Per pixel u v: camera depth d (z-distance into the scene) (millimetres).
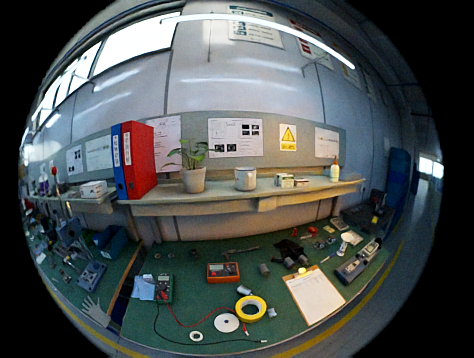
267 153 764
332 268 495
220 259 702
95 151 573
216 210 615
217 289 495
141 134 494
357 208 960
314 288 413
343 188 734
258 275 572
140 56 503
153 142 642
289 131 752
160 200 487
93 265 378
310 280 468
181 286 492
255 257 707
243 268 629
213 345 209
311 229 881
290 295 417
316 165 839
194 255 697
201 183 560
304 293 404
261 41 610
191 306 387
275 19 529
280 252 721
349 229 779
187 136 675
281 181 575
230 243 848
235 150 731
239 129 708
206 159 720
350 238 544
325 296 344
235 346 207
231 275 532
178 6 412
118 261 540
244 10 479
